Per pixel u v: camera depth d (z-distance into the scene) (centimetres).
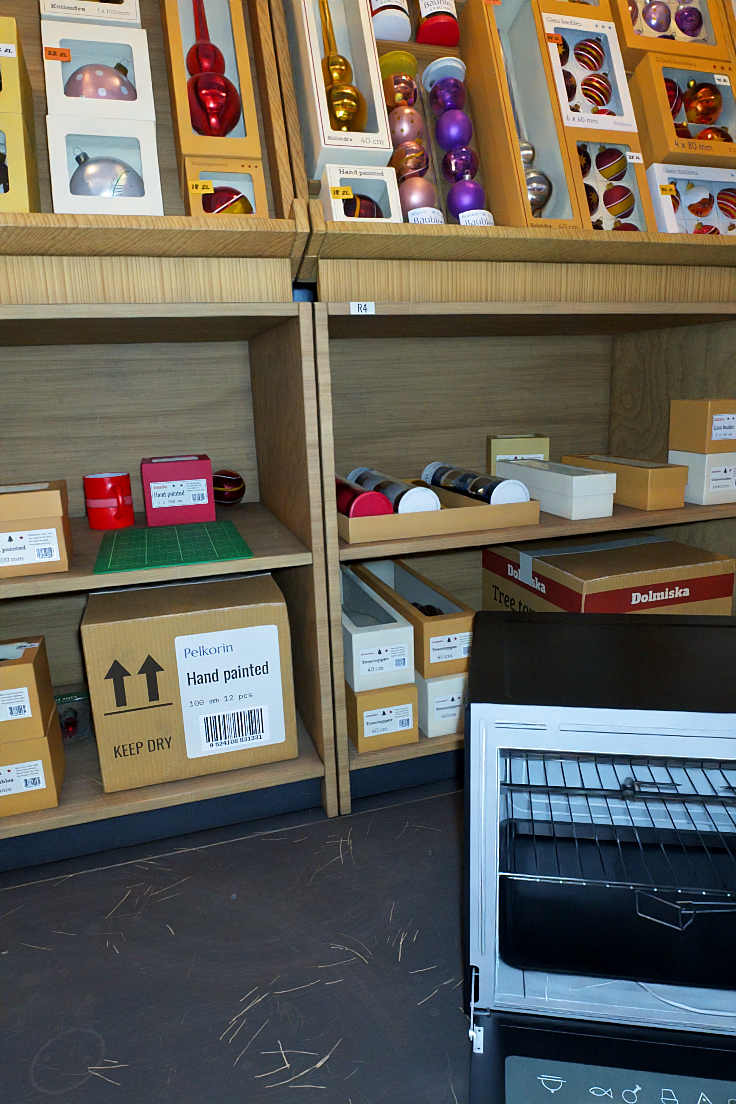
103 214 84.3
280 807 113.9
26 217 81.6
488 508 112.8
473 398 159.0
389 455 155.9
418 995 79.4
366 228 93.5
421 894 95.3
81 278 89.1
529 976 75.2
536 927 78.8
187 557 101.2
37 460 134.6
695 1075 64.3
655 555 137.3
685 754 64.1
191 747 107.4
